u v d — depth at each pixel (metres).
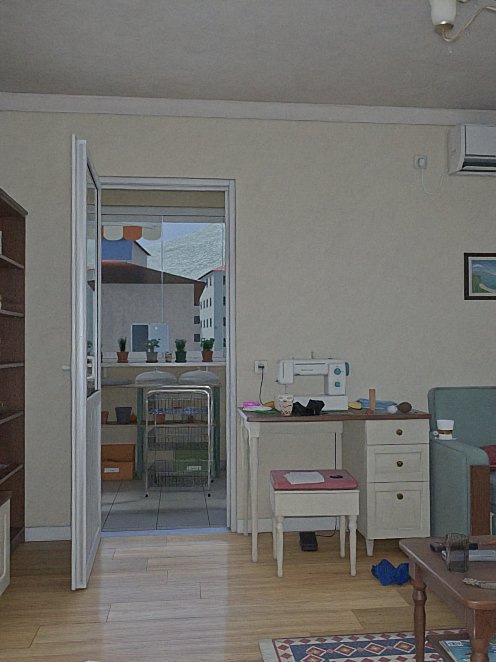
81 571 2.915
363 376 3.906
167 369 5.759
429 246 3.971
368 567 3.199
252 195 3.856
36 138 3.723
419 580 2.109
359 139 3.936
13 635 2.467
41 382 3.696
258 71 3.379
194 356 5.843
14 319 3.641
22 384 3.638
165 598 2.821
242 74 3.416
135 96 3.708
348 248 3.914
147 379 5.666
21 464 3.590
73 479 2.902
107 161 3.765
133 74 3.408
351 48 3.123
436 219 3.979
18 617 2.631
